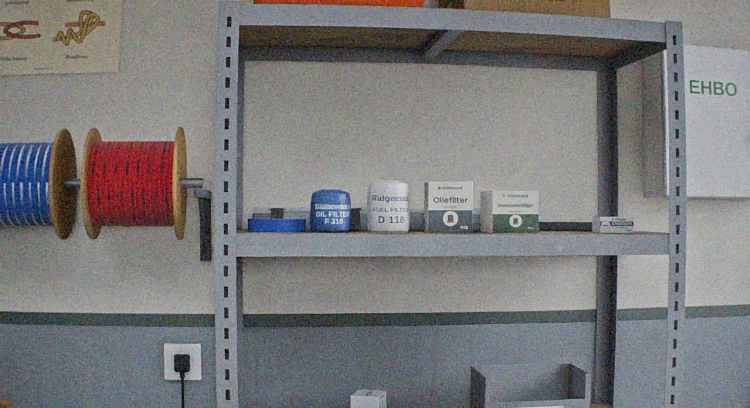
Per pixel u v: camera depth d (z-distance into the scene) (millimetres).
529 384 1987
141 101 1956
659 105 2005
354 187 2021
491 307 2066
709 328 2139
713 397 2144
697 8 2124
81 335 1945
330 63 2010
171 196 1738
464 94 2050
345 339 2023
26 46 1913
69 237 1940
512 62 2057
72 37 1928
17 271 1925
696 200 2129
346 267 2022
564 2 1744
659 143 2010
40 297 1933
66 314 1940
